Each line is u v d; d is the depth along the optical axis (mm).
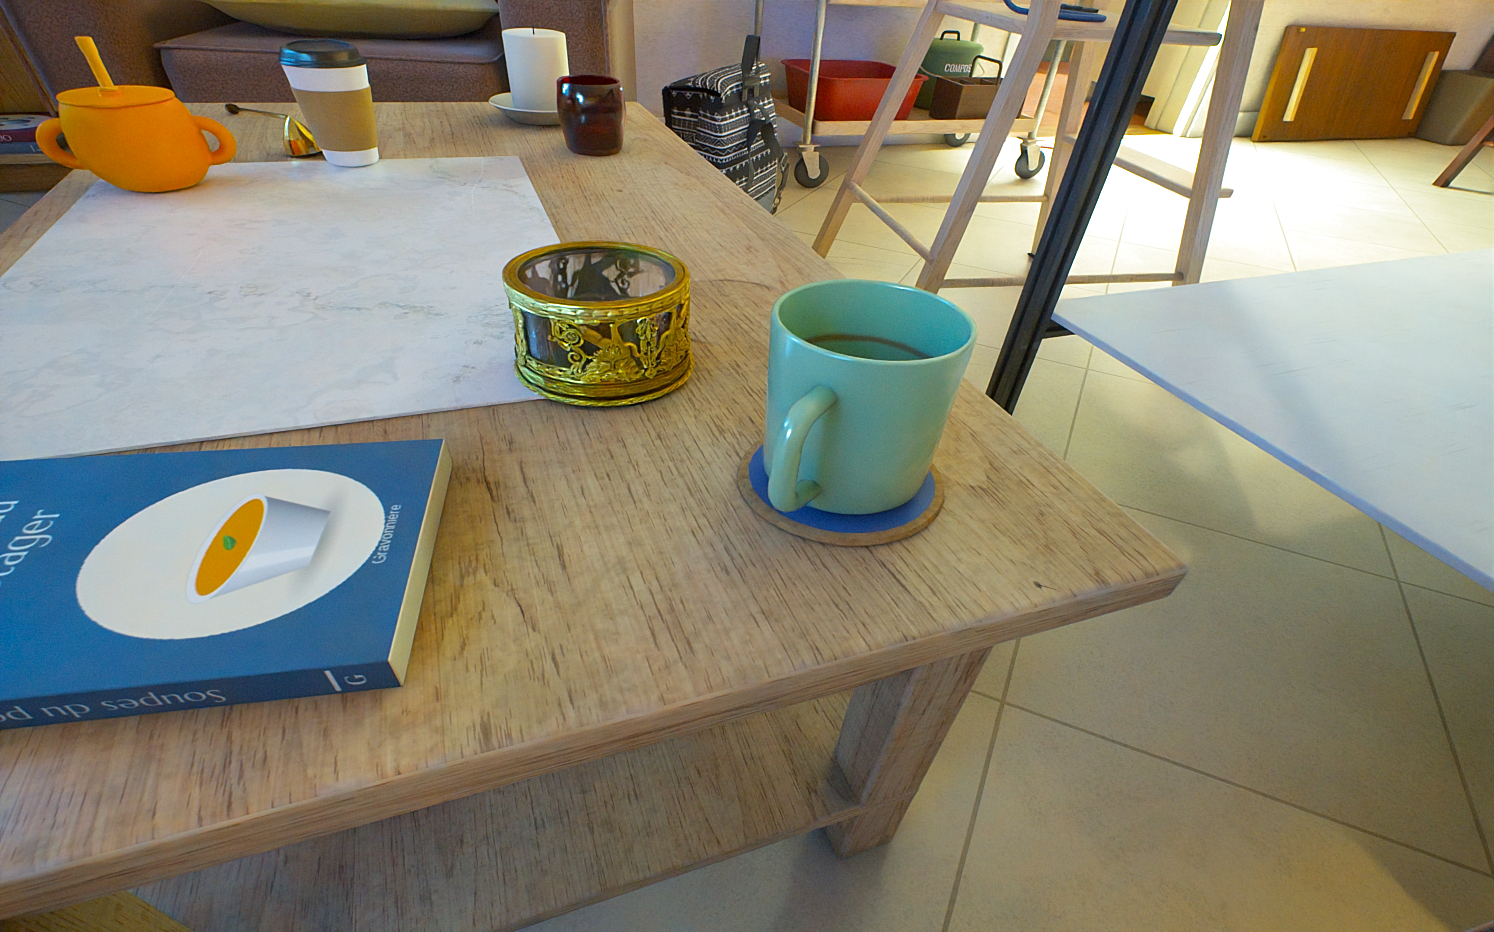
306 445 345
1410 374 876
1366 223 2141
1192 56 2858
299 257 512
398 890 448
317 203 601
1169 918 566
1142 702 727
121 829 201
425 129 823
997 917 558
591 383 375
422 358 411
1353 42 2900
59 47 1057
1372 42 2933
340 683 235
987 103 2098
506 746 230
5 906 197
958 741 678
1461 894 595
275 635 237
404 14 1137
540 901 448
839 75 2231
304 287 474
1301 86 2883
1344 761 687
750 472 342
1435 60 3059
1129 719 710
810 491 296
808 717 564
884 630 276
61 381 370
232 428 347
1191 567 891
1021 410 1164
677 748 536
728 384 414
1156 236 1920
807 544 312
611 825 488
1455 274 1179
